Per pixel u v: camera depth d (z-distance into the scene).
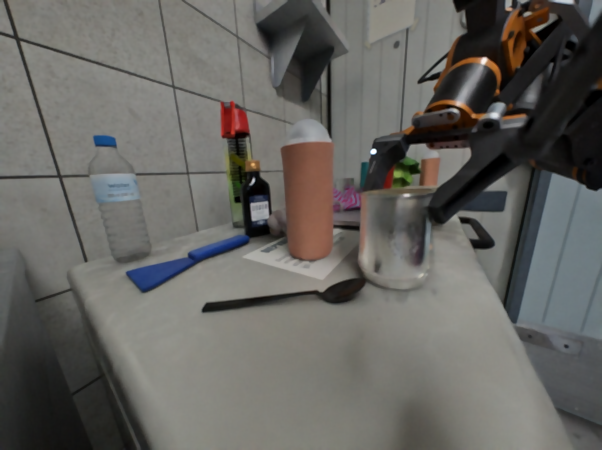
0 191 0.322
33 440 0.121
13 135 0.328
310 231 0.263
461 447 0.085
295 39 0.732
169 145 0.522
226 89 0.646
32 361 0.182
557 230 0.751
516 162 0.166
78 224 0.398
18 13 0.322
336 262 0.269
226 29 0.630
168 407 0.108
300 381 0.117
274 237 0.405
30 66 0.336
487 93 0.199
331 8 1.118
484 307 0.166
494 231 0.911
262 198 0.399
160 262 0.314
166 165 0.520
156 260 0.324
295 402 0.106
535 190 0.768
